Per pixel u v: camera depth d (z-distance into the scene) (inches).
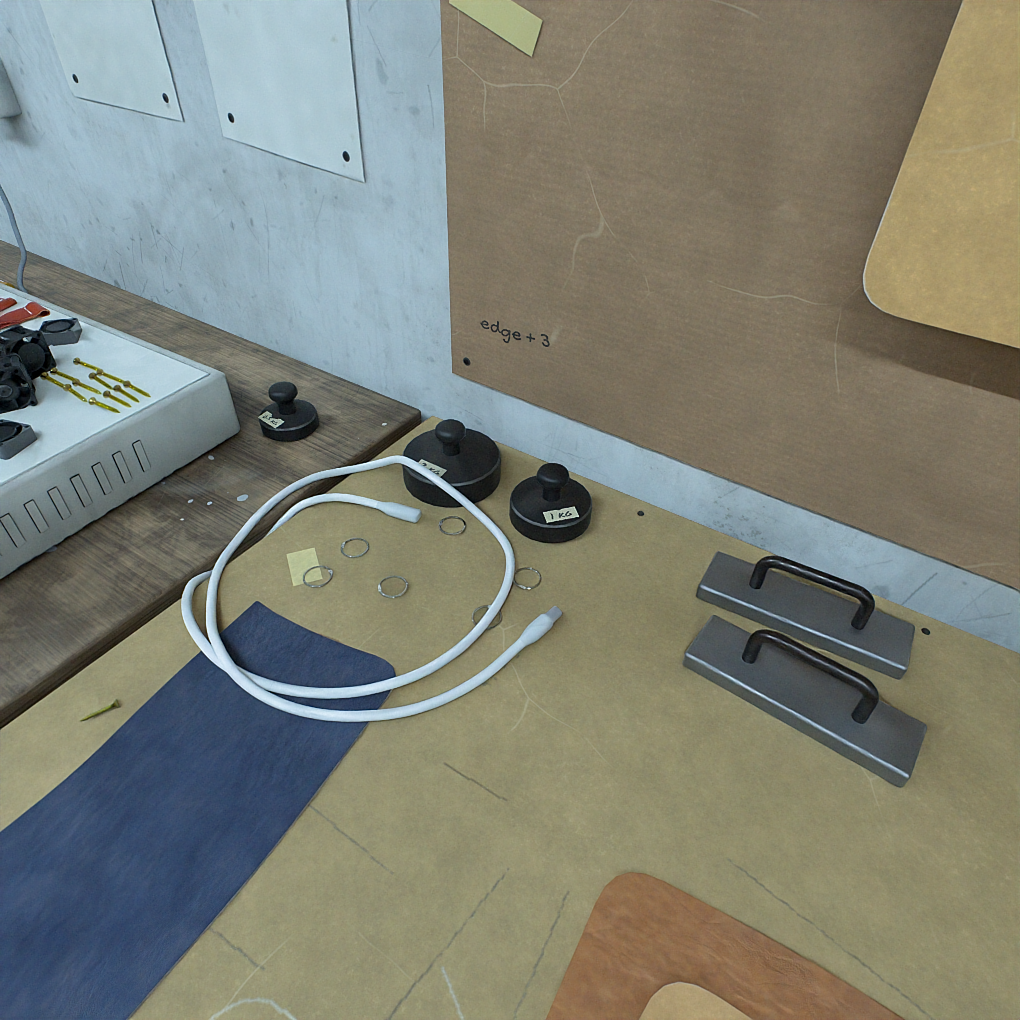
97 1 28.95
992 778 18.08
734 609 21.96
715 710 19.43
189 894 15.45
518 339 26.15
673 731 18.90
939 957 14.94
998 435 18.81
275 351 34.29
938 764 18.34
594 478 28.30
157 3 27.31
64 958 14.47
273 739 18.35
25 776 17.53
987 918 15.54
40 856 15.99
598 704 19.49
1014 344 15.64
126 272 39.76
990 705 19.76
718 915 15.37
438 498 25.36
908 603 23.43
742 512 25.16
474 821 16.93
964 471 19.82
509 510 25.18
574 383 25.90
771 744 18.68
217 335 35.38
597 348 24.47
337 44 23.64
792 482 23.07
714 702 19.63
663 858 16.37
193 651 20.55
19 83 35.41
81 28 30.40
